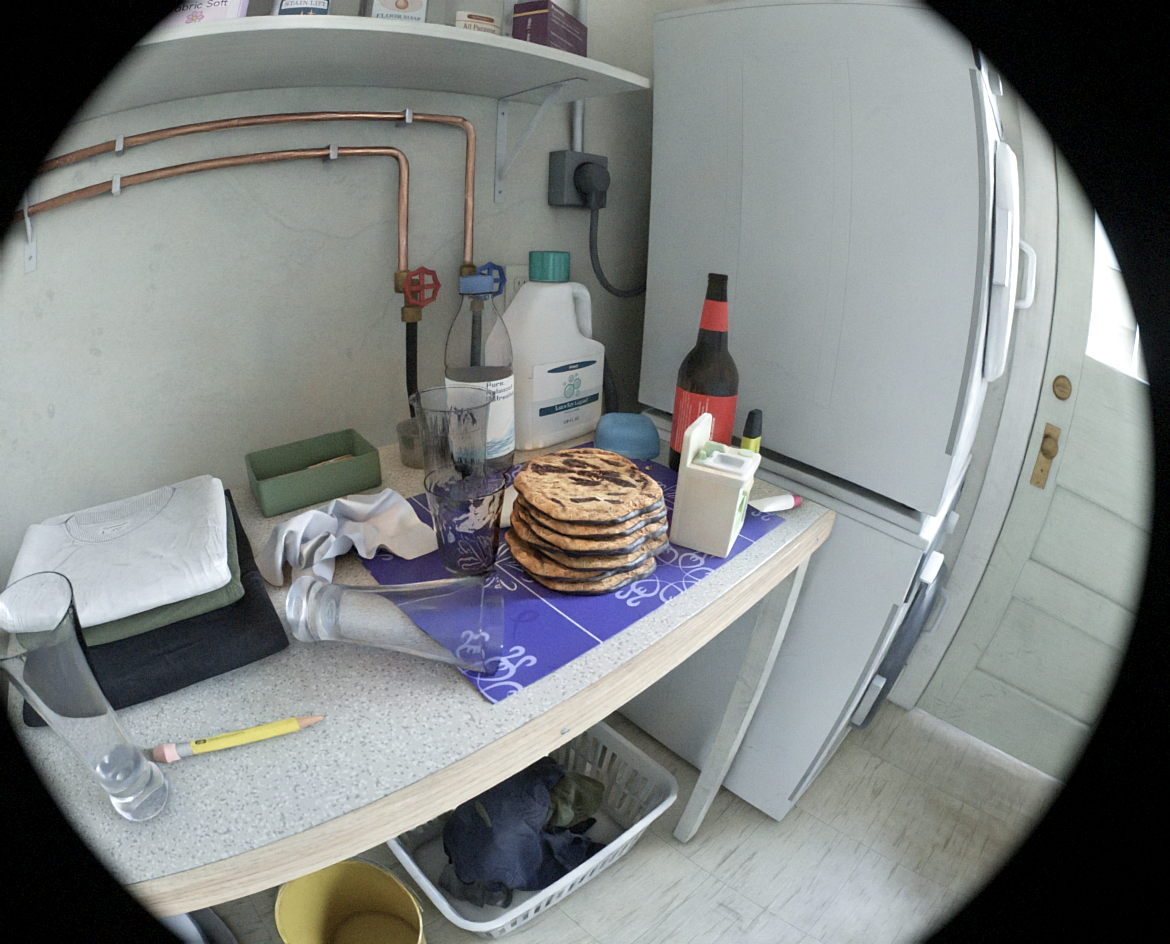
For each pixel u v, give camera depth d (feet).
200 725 1.045
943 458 2.130
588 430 2.924
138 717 1.001
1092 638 2.687
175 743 0.968
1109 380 2.324
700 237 2.879
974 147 1.490
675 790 3.037
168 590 1.193
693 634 1.558
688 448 1.792
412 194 2.544
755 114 2.317
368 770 1.035
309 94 1.934
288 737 1.081
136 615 1.181
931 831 2.963
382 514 2.028
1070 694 2.856
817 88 1.982
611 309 3.792
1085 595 2.743
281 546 1.590
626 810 3.518
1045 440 2.864
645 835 3.495
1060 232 2.334
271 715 1.133
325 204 2.263
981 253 1.686
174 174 1.608
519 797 2.998
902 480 2.337
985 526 3.531
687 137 2.693
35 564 1.123
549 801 3.035
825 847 3.140
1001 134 2.044
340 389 2.701
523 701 1.276
